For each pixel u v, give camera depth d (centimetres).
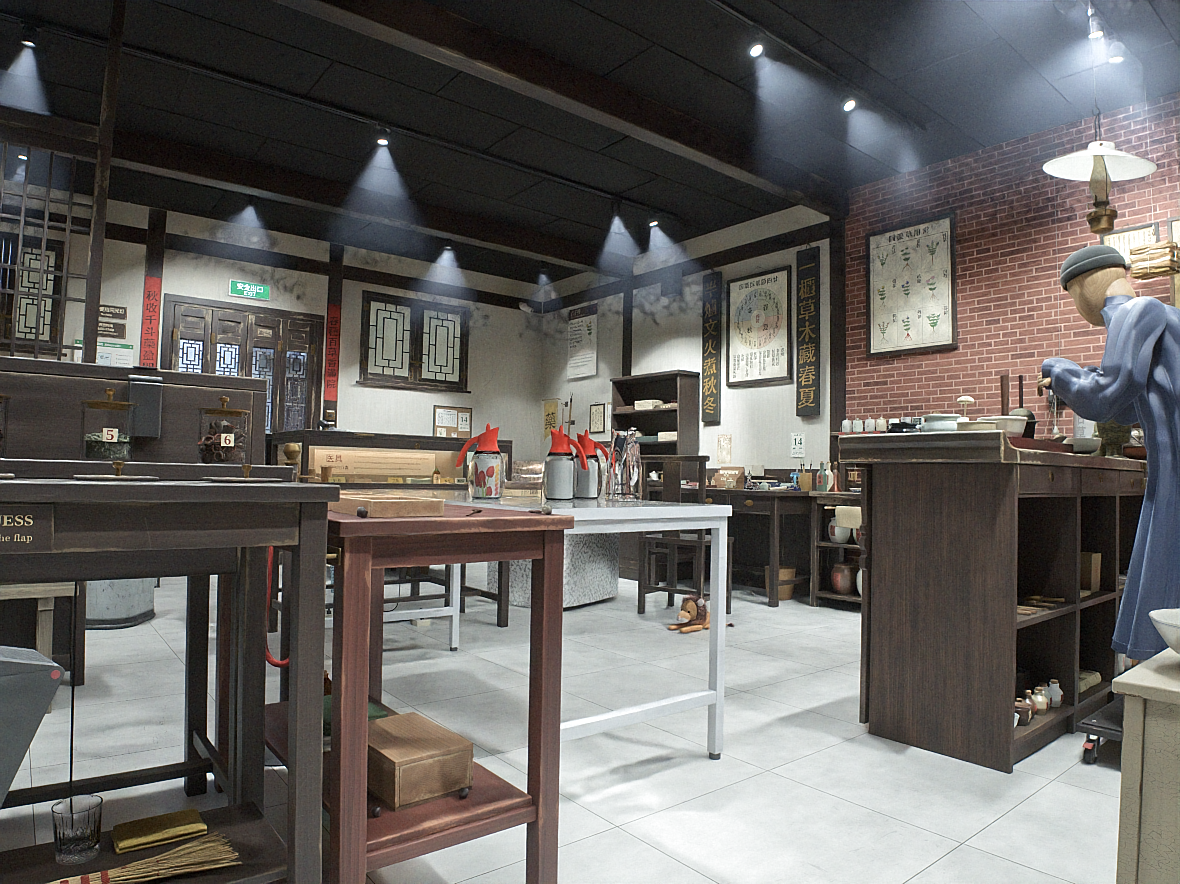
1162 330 218.3
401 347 751.3
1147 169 290.3
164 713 257.9
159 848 123.9
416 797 145.8
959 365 480.6
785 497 521.7
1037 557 265.8
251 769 145.2
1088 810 192.0
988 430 219.3
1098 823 184.1
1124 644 223.1
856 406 538.9
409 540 135.1
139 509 105.4
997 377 460.9
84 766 207.6
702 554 453.4
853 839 178.5
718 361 640.7
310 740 119.3
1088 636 290.2
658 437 667.0
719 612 232.4
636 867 164.9
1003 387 245.8
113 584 387.5
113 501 101.6
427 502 141.2
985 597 227.0
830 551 550.1
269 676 311.2
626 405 723.0
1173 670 120.4
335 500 121.6
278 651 354.9
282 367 673.4
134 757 216.7
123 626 389.3
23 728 76.3
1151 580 215.9
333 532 127.1
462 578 468.1
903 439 239.6
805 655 371.4
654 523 216.0
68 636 284.8
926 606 241.8
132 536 104.7
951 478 237.4
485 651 368.4
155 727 243.3
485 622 440.6
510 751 235.0
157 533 106.8
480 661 348.4
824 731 258.1
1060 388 235.4
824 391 560.7
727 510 234.2
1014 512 221.5
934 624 239.4
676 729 259.0
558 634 154.7
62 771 203.1
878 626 254.9
